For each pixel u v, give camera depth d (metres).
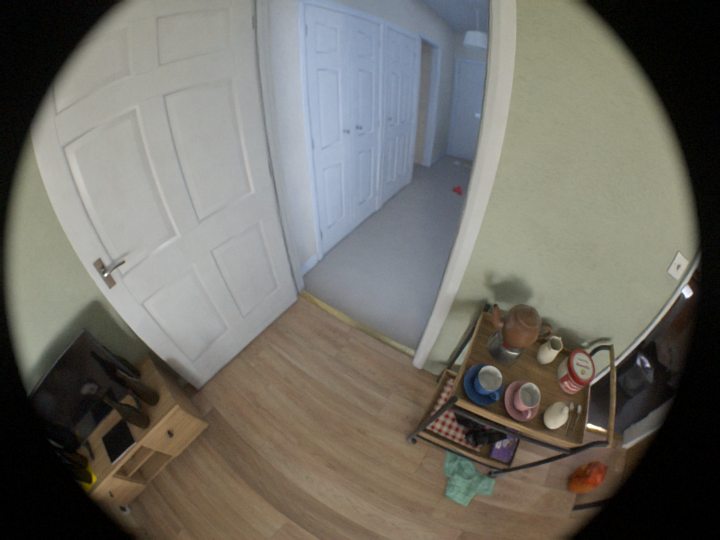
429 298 1.846
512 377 0.658
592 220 0.473
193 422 0.912
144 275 0.802
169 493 0.696
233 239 1.177
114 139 0.498
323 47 1.213
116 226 0.632
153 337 0.909
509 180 0.596
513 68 0.393
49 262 0.428
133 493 0.516
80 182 0.441
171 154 0.727
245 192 1.127
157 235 0.809
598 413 0.901
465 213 0.739
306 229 1.886
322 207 1.950
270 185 1.230
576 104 0.345
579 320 0.639
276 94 1.144
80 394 0.473
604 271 0.503
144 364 0.915
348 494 0.875
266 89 0.965
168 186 0.773
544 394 0.586
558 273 0.630
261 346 1.550
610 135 0.317
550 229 0.584
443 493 0.834
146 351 0.985
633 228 0.374
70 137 0.333
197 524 0.598
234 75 0.771
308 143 1.511
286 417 1.199
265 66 0.897
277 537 0.650
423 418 1.019
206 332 1.211
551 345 0.673
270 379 1.375
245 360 1.464
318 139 1.593
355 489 0.897
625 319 0.487
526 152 0.518
